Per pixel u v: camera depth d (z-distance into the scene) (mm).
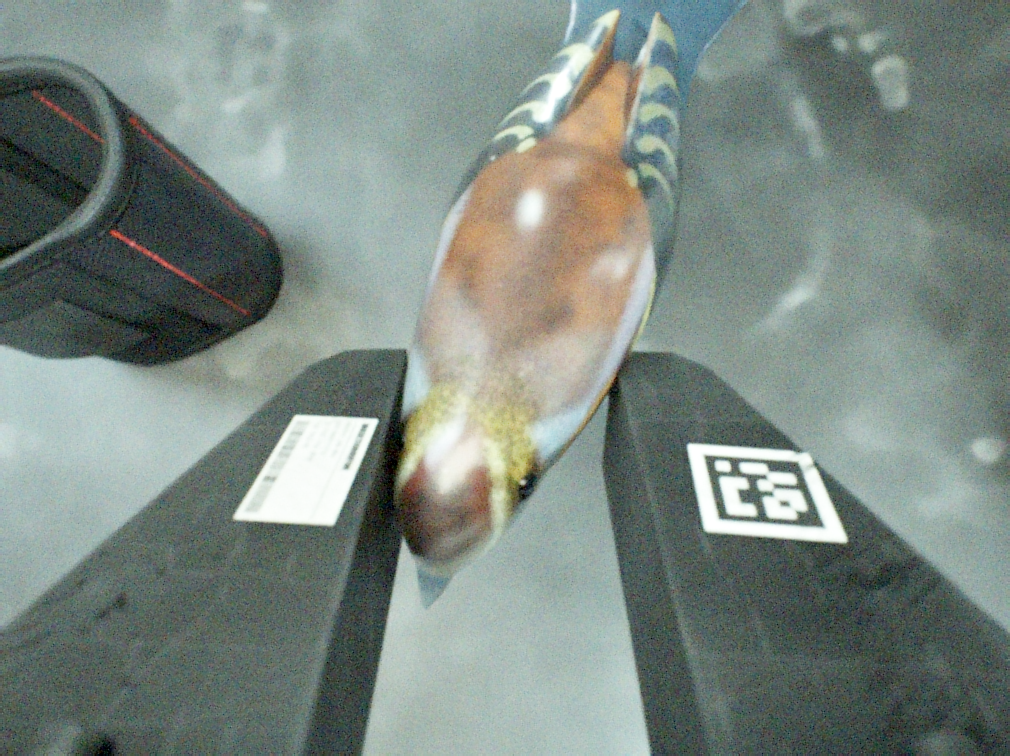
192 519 80
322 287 238
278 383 234
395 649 216
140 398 237
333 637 67
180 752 57
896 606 70
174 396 236
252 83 253
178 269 185
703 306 225
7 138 178
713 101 236
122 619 68
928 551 207
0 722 60
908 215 224
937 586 73
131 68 258
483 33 248
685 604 70
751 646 66
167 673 63
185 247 182
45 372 242
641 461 89
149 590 71
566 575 215
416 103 246
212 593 71
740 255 227
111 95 158
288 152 247
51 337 185
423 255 236
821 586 72
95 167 200
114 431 236
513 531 219
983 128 227
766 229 227
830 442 215
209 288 202
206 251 190
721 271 227
